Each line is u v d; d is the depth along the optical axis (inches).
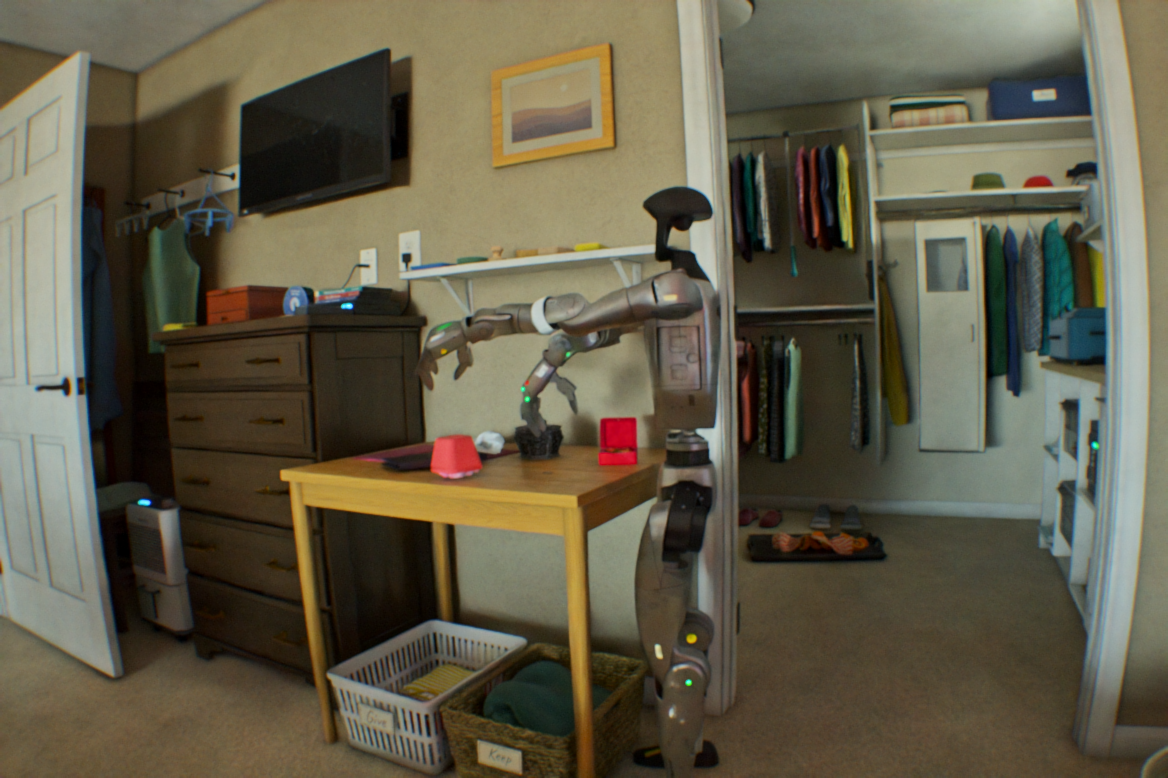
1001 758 57.66
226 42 101.00
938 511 150.78
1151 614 52.89
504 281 80.11
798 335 162.81
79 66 71.62
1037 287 120.49
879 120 149.73
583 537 51.83
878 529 143.62
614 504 57.01
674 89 69.36
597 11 72.30
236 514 78.48
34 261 78.50
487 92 79.29
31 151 78.28
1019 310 140.15
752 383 156.00
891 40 118.16
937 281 146.27
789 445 146.04
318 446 71.84
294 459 72.70
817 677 79.43
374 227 88.33
